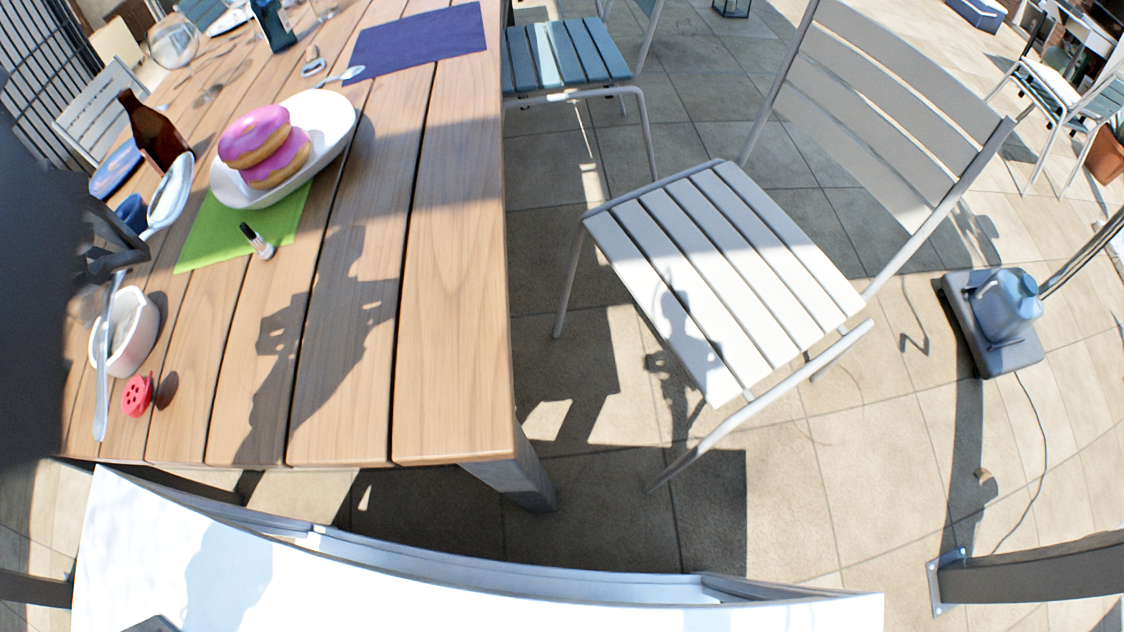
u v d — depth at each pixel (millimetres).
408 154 476
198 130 599
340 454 315
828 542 877
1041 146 1581
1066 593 367
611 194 1427
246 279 409
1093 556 328
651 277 728
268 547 338
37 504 969
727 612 296
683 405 1077
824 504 922
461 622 307
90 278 146
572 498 991
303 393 342
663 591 749
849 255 1257
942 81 426
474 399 331
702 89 1711
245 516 645
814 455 982
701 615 297
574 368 1146
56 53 1423
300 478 1043
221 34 892
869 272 1222
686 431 1045
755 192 808
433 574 790
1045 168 1482
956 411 978
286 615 307
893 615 758
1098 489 736
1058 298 1104
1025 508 797
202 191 501
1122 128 1072
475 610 312
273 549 337
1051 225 1284
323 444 320
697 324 694
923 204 532
